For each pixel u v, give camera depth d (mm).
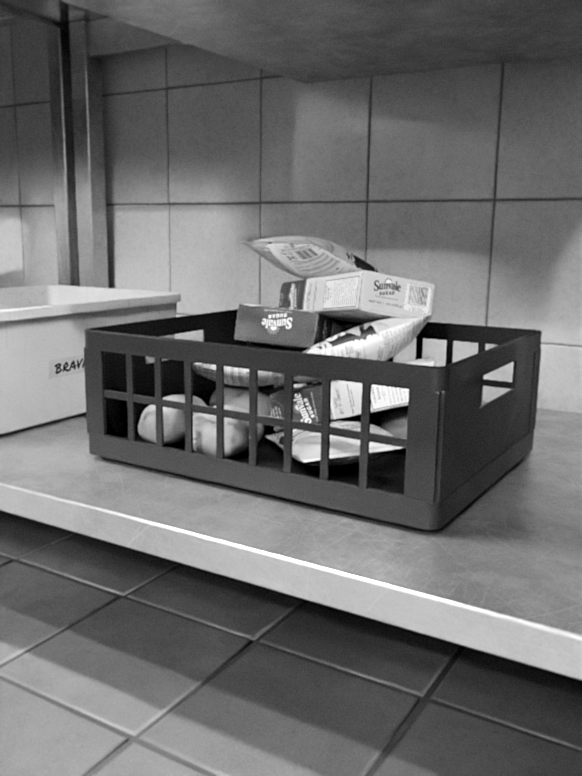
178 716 744
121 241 1497
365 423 636
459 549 598
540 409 1084
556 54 955
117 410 855
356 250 1238
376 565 568
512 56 968
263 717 744
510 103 1078
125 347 768
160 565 1079
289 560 578
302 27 843
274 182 1297
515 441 795
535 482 763
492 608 504
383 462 783
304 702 768
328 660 844
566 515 674
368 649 868
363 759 686
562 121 1047
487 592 527
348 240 1243
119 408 857
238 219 1347
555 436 939
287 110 1262
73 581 1028
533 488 745
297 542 608
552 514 676
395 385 614
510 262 1114
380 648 870
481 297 1144
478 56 970
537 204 1081
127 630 903
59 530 1202
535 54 956
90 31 1375
